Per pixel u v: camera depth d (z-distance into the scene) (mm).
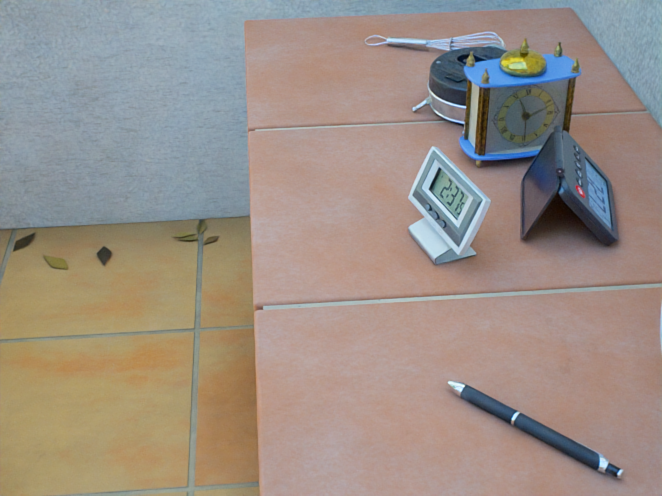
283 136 1105
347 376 785
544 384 776
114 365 1525
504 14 1385
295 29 1349
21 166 1769
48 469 1354
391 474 702
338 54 1281
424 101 1142
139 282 1696
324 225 960
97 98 1713
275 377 785
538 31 1336
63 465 1360
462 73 1114
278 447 724
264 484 696
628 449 719
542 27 1347
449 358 801
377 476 701
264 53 1286
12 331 1593
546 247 926
